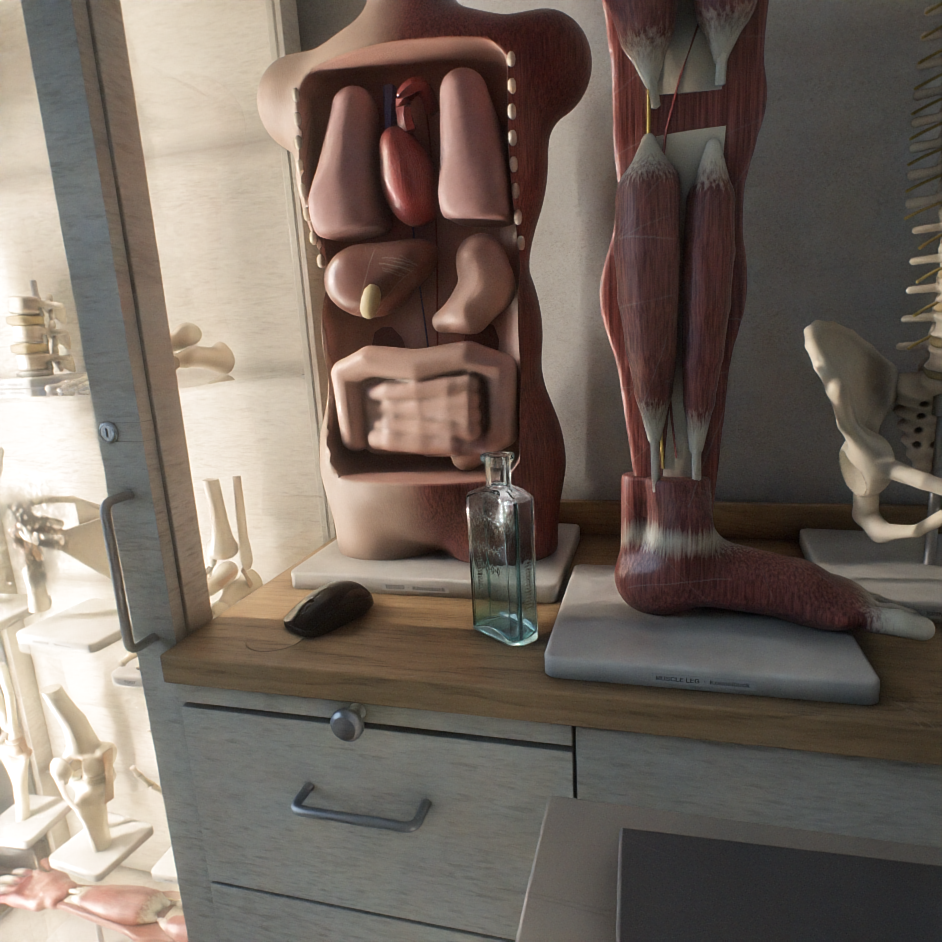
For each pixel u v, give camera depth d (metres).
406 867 0.675
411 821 0.620
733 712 0.531
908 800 0.526
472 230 0.807
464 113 0.714
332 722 0.622
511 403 0.777
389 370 0.792
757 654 0.573
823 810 0.546
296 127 0.772
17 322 0.935
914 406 0.742
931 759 0.499
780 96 0.839
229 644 0.693
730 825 0.410
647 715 0.551
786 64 0.830
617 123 0.569
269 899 0.736
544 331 0.981
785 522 0.908
